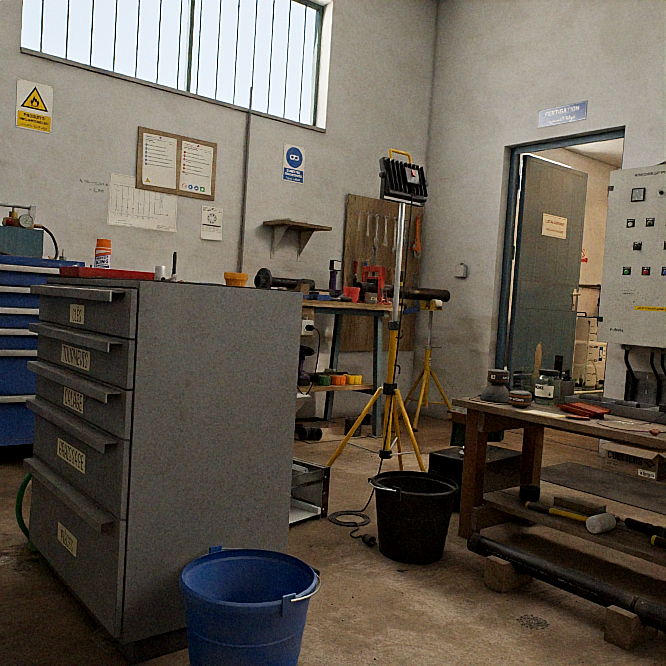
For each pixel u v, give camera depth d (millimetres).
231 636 1329
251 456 1664
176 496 1542
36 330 1876
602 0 4198
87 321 1650
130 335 1447
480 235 4912
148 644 1537
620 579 2199
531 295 4964
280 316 1687
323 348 4822
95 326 1605
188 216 4079
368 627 1764
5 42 3375
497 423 2482
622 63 4088
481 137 4922
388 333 5172
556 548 2454
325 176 4715
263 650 1344
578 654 1692
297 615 1385
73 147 3622
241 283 3864
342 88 4750
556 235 5104
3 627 1646
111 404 1515
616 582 2171
